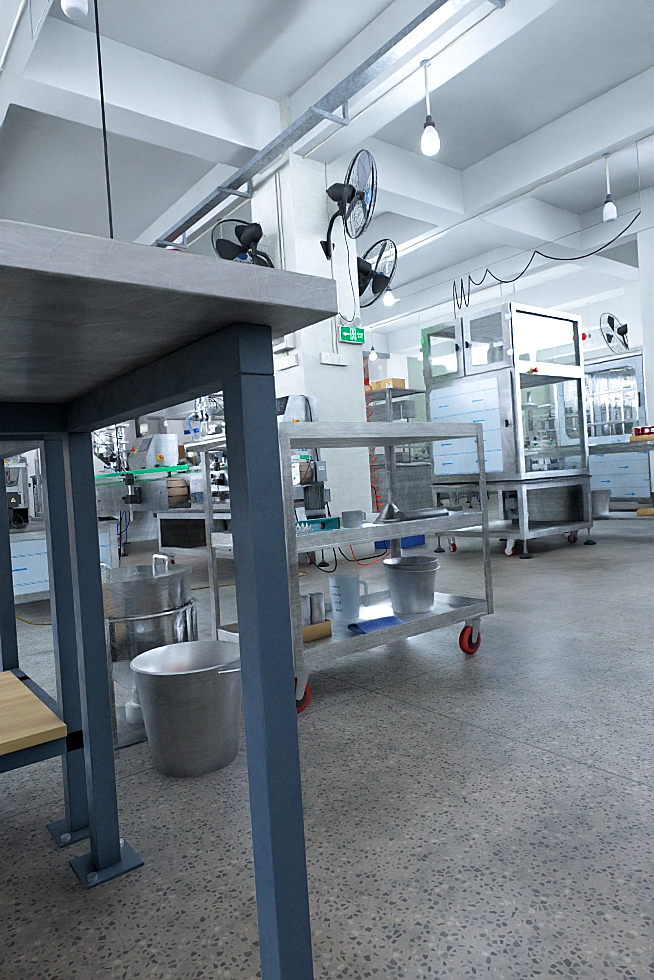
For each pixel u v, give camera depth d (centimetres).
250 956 87.5
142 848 115.6
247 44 422.2
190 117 441.6
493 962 83.7
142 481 319.6
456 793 128.0
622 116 493.8
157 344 68.4
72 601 122.6
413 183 577.6
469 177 613.2
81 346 67.0
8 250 43.1
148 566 191.8
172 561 508.5
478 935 88.7
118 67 410.9
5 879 108.9
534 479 453.8
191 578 452.5
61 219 671.9
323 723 169.1
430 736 156.4
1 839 121.8
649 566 380.0
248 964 86.1
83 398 99.7
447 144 568.4
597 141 510.8
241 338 61.0
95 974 86.1
